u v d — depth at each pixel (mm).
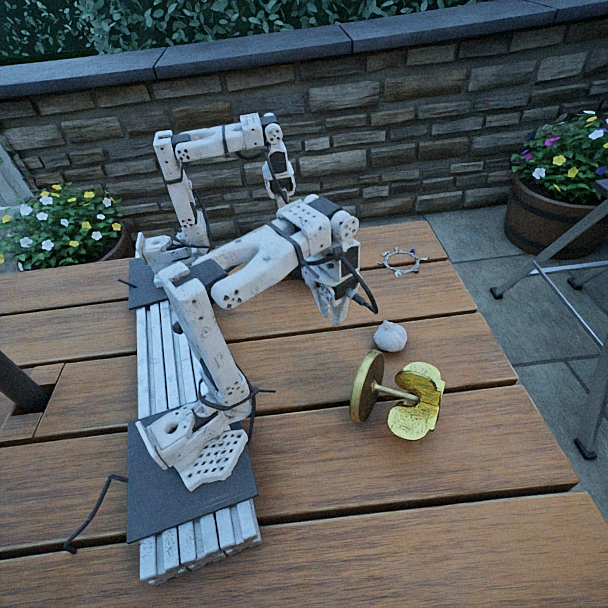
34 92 1508
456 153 1871
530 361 1399
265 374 595
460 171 1932
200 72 1501
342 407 543
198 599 402
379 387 496
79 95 1563
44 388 631
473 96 1694
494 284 1691
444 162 1908
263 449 510
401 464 478
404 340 581
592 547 402
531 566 395
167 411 513
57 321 727
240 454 461
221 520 416
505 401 524
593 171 1600
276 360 612
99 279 807
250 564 419
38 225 1634
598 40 1584
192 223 625
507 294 1642
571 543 406
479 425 503
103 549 444
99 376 624
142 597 409
